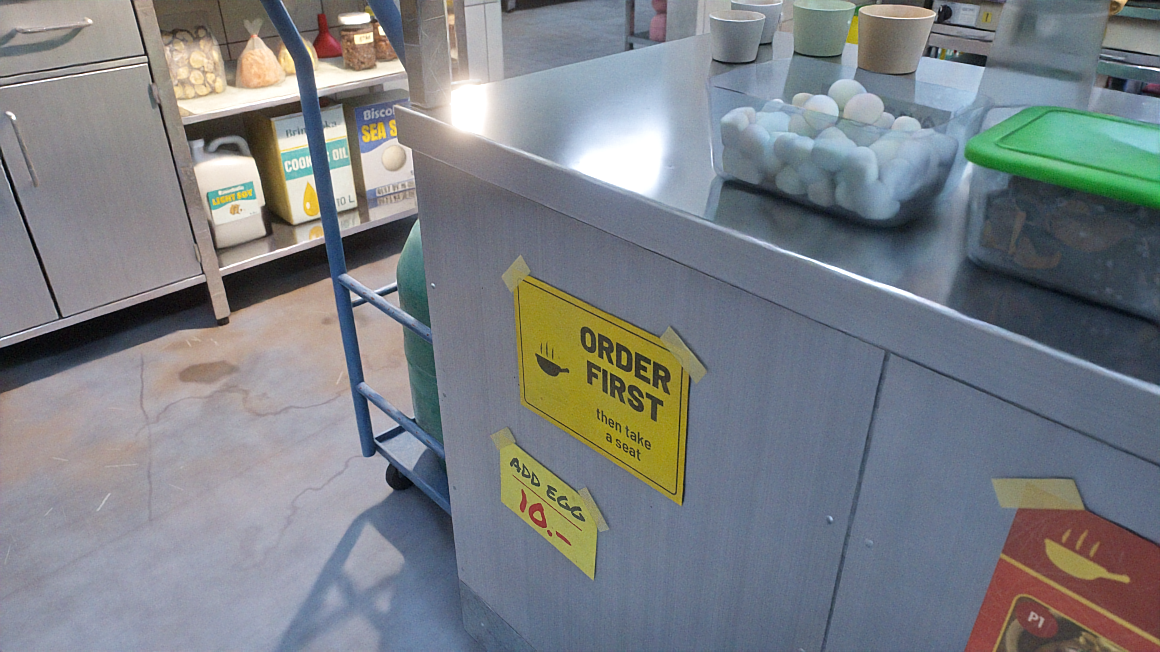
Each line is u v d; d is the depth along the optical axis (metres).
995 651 0.516
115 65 1.723
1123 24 1.944
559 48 4.778
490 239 0.768
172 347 2.015
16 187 1.681
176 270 1.969
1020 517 0.471
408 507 1.537
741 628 0.699
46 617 1.323
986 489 0.482
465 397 0.916
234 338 2.051
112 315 2.149
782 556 0.630
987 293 0.468
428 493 1.416
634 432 0.709
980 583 0.508
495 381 0.855
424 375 1.307
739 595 0.685
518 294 0.765
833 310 0.505
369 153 2.371
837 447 0.552
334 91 2.117
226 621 1.316
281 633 1.296
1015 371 0.435
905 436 0.510
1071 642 0.475
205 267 2.012
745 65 0.922
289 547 1.452
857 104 0.561
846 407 0.535
